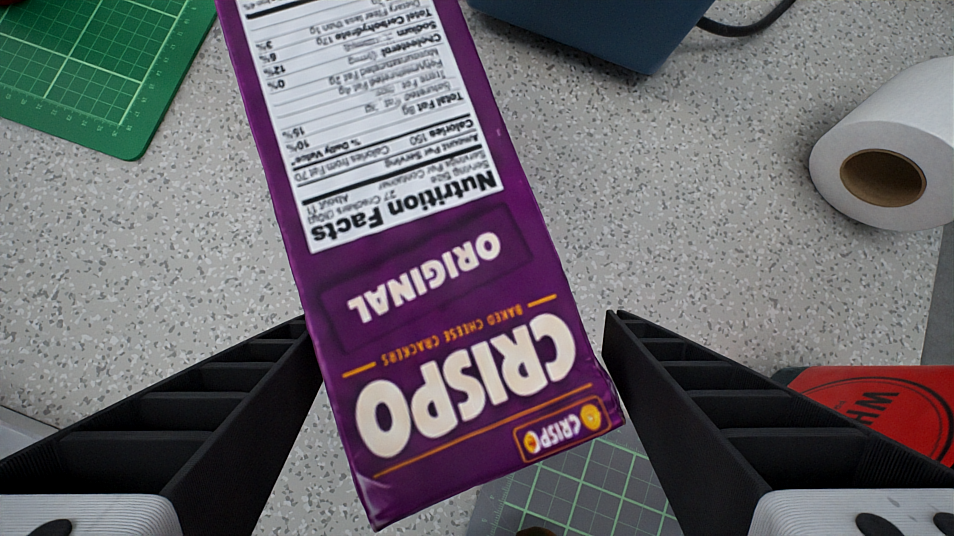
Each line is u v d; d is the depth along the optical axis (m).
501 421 0.095
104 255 0.251
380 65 0.108
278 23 0.109
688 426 0.074
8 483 0.060
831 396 0.210
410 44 0.109
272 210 0.262
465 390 0.098
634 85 0.291
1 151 0.258
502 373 0.100
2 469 0.059
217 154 0.266
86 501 0.053
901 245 0.282
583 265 0.267
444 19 0.111
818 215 0.282
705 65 0.297
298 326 0.108
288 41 0.108
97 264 0.250
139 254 0.253
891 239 0.282
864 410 0.189
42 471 0.064
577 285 0.265
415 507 0.089
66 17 0.272
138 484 0.068
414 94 0.107
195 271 0.253
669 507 0.243
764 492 0.056
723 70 0.297
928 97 0.224
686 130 0.287
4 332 0.241
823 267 0.276
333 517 0.235
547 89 0.287
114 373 0.241
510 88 0.285
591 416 0.095
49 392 0.237
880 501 0.054
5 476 0.060
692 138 0.287
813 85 0.299
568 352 0.099
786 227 0.279
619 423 0.095
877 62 0.305
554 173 0.277
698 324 0.265
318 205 0.101
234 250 0.256
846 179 0.265
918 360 0.269
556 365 0.099
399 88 0.107
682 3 0.219
